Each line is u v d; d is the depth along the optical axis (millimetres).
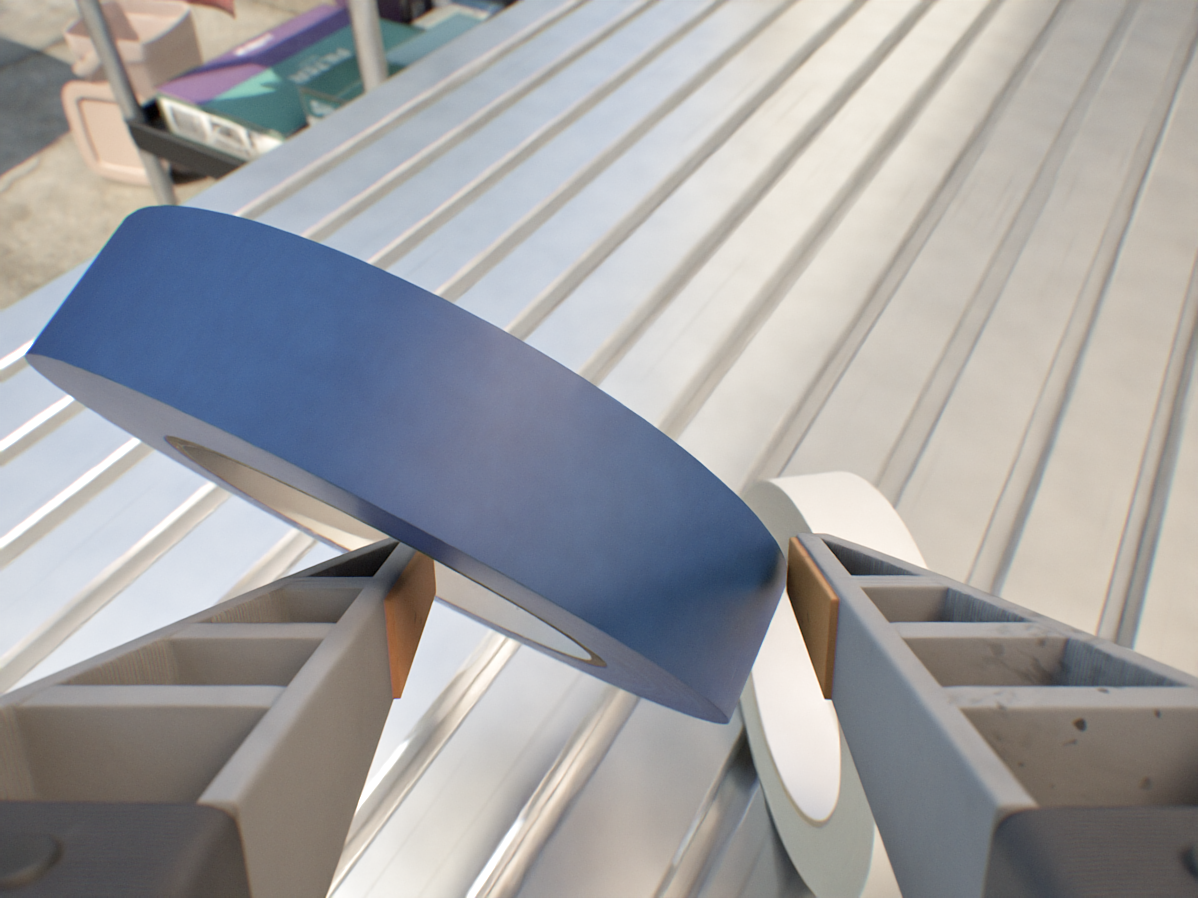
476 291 380
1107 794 77
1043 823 59
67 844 58
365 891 220
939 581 105
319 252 98
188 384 94
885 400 336
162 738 78
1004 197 431
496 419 95
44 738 79
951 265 394
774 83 523
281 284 97
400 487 91
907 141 467
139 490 305
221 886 60
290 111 1009
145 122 1080
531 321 379
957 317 370
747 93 502
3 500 302
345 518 184
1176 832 58
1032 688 78
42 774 80
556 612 103
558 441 97
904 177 443
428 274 388
